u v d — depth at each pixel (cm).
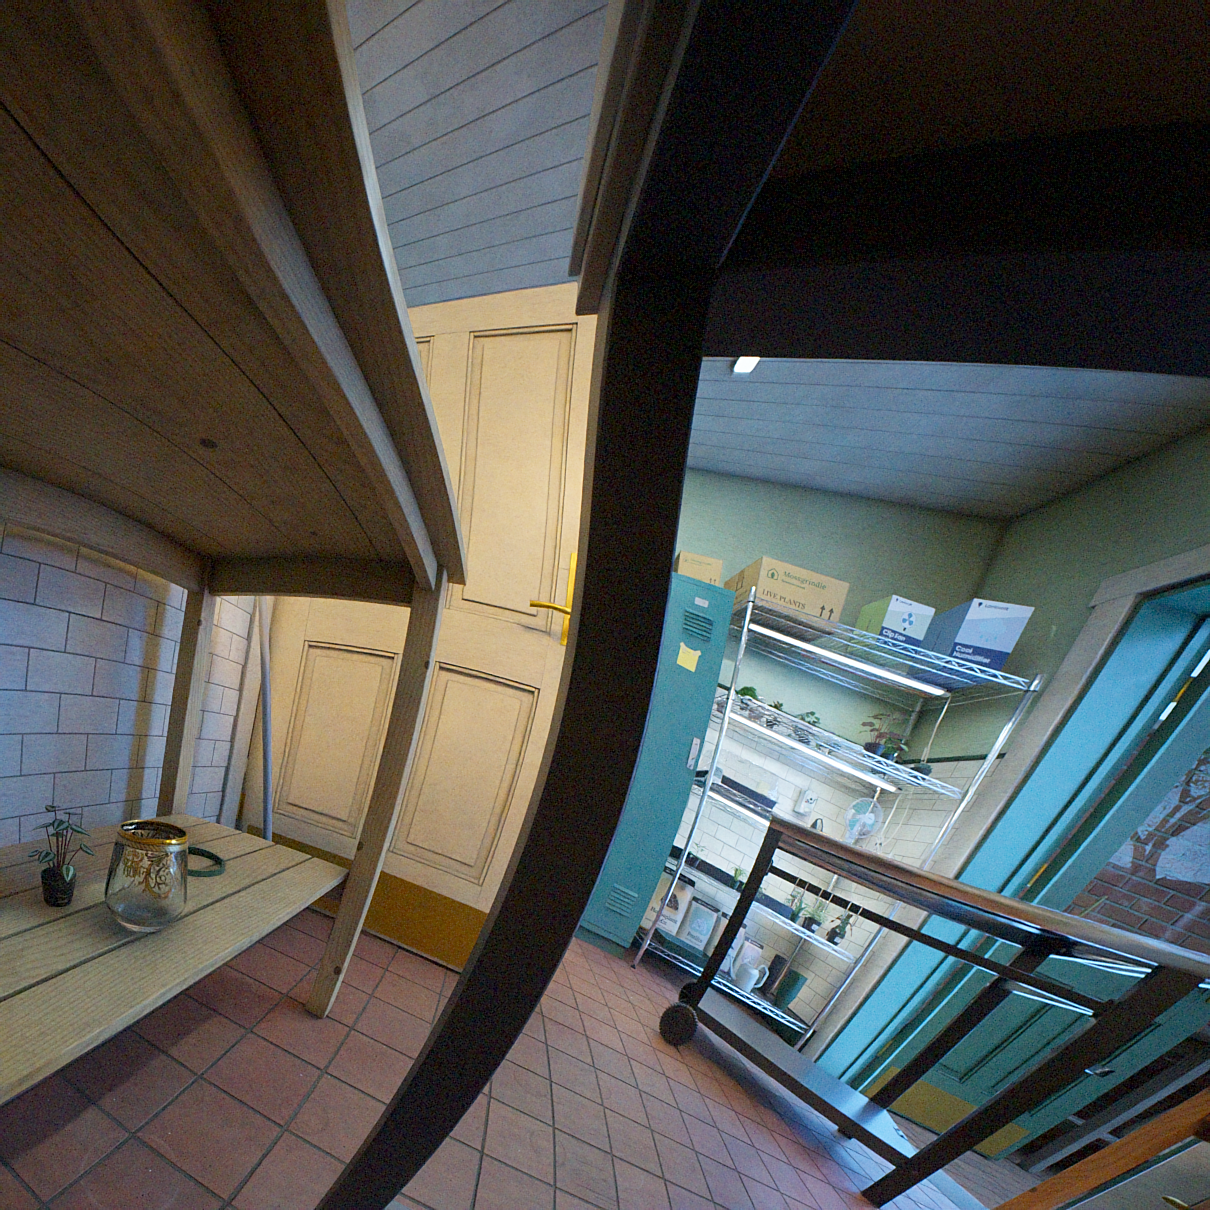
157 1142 54.4
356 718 107.6
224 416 24.9
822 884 78.0
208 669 99.5
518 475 54.4
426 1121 21.0
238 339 14.6
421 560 40.3
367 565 53.9
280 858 74.9
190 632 76.5
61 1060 28.4
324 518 43.5
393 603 54.7
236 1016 81.8
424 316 41.1
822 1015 67.4
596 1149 53.0
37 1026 29.9
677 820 110.6
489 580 72.5
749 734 92.1
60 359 16.9
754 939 110.2
